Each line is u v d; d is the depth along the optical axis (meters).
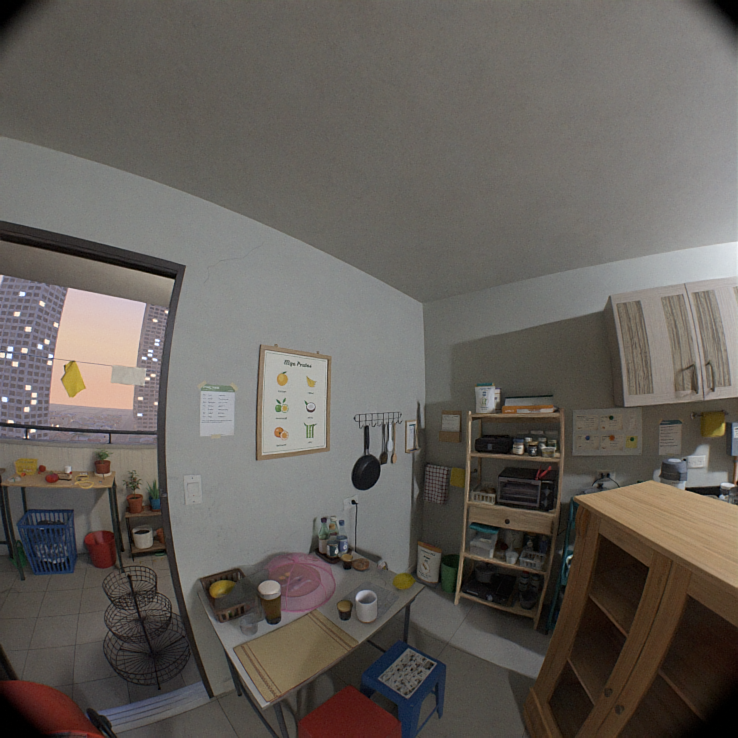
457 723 0.500
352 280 1.625
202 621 0.678
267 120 0.605
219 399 0.951
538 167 0.732
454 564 1.693
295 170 0.839
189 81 0.409
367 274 1.747
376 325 1.765
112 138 0.486
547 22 0.250
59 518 1.081
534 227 1.098
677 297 0.787
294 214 1.108
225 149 0.688
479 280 1.771
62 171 0.449
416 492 1.958
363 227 1.229
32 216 0.397
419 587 0.878
